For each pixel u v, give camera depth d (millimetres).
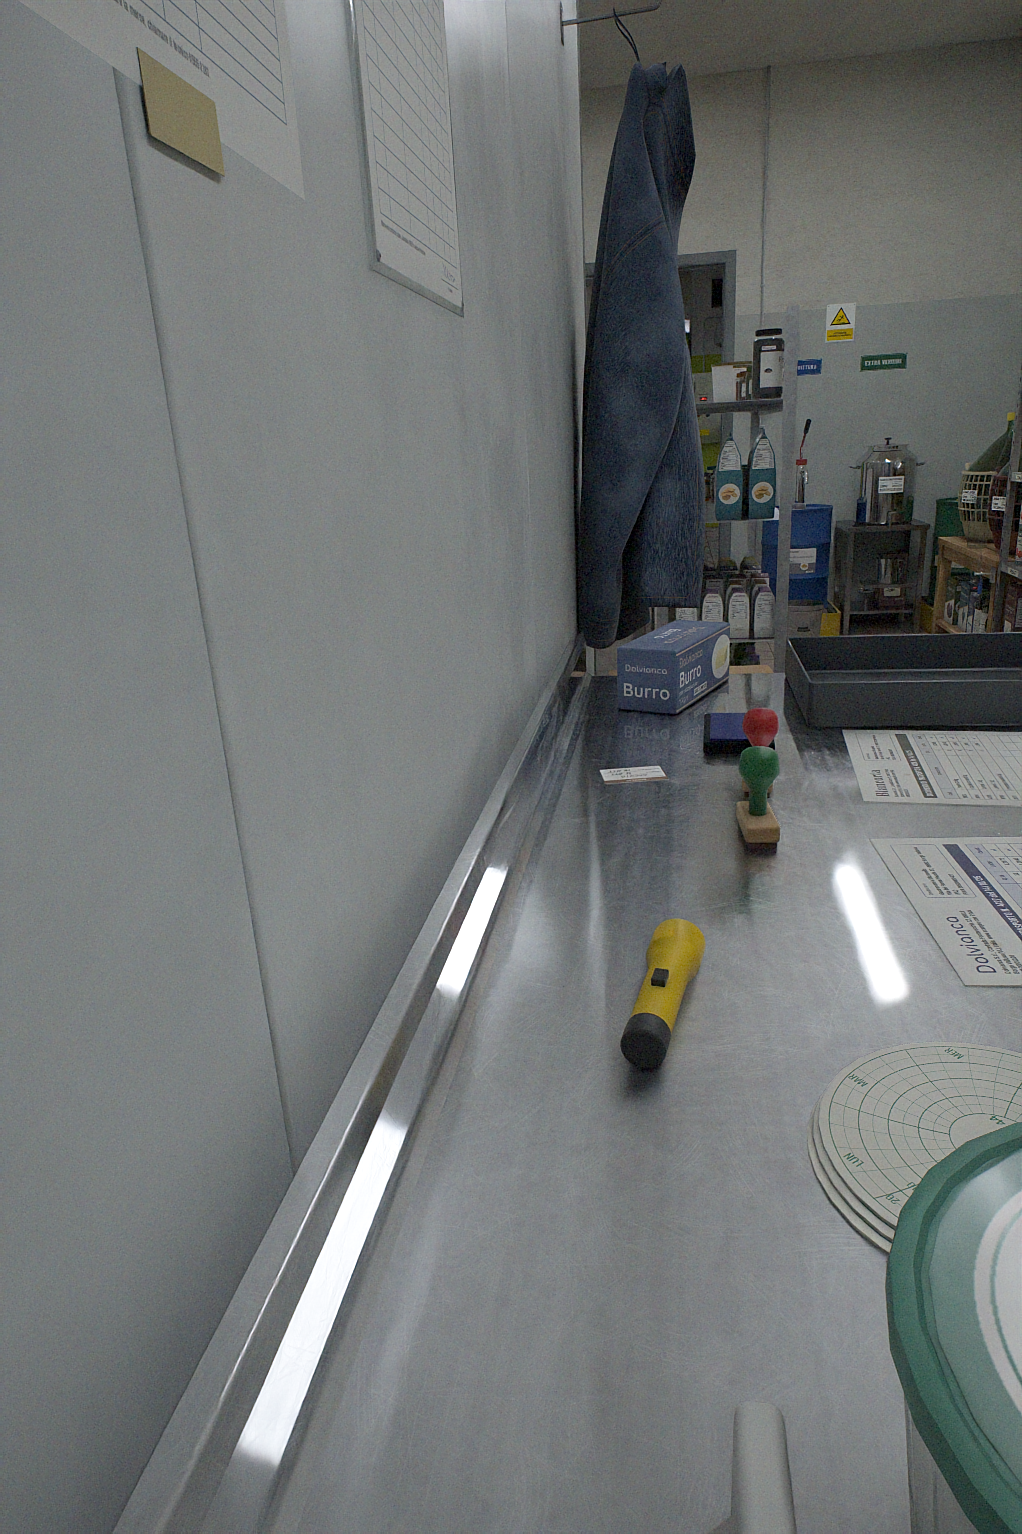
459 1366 338
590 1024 529
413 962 486
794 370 2721
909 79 5037
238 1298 298
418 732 587
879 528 5361
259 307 363
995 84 4986
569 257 1408
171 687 300
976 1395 216
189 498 312
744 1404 271
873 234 5295
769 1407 269
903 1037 503
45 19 240
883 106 5094
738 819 768
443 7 647
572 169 1446
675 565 1443
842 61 5057
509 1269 376
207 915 323
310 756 414
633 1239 387
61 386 246
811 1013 528
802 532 5421
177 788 304
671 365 1346
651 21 4461
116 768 271
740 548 5966
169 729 299
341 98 451
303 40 405
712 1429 311
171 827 300
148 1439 288
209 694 324
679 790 866
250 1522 275
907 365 5482
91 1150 259
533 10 1052
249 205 354
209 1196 325
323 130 428
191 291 312
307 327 410
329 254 436
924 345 5435
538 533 1097
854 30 4700
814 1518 284
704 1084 475
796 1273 367
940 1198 270
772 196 5312
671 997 511
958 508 4941
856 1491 291
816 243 5353
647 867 716
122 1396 274
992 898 638
